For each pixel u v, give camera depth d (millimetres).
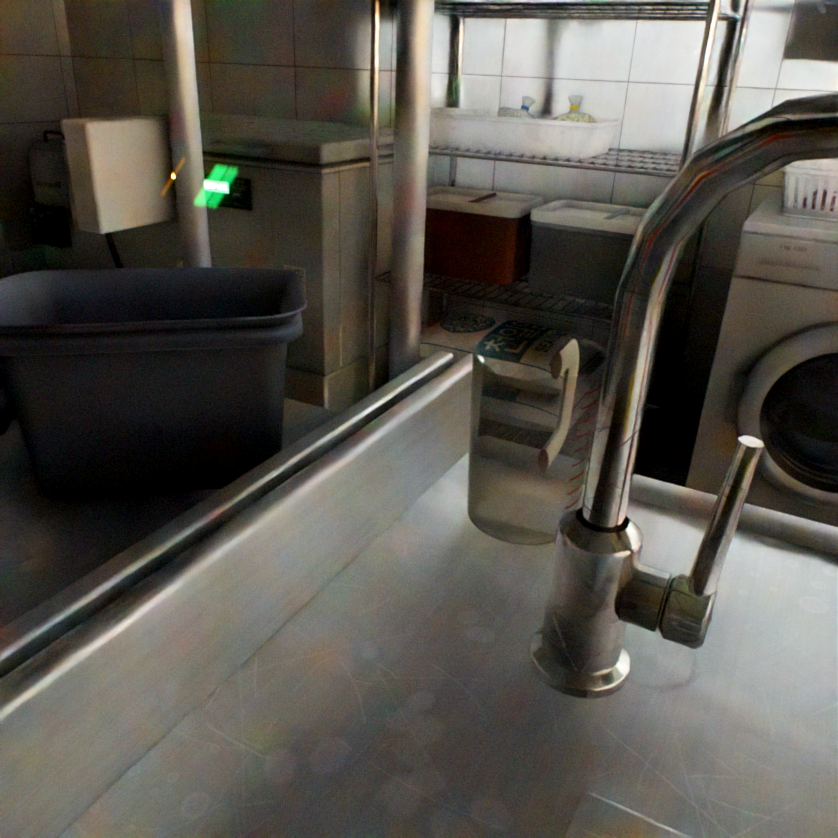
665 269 304
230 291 585
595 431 348
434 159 2483
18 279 549
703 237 2229
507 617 439
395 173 541
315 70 2692
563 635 382
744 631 436
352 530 470
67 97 3239
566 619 377
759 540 521
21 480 558
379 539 506
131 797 324
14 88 3027
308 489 414
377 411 514
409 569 477
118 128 589
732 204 2209
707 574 347
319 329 2156
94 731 309
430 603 448
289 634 420
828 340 1628
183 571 340
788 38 2000
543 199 2251
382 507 501
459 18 2332
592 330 2556
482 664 404
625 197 2345
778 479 1787
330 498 436
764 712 381
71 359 482
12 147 3077
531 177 2463
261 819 317
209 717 365
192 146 627
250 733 357
